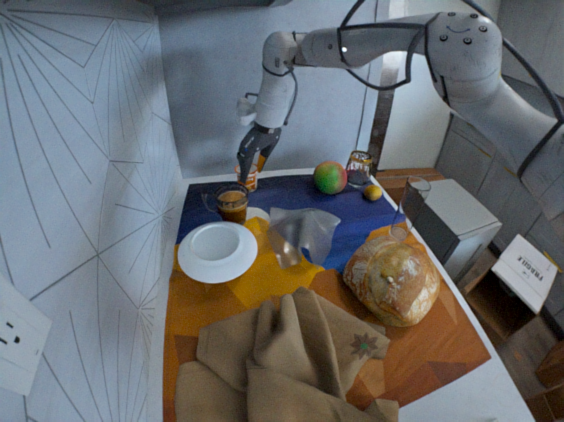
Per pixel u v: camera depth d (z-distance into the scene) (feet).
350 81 2.189
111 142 0.997
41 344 0.403
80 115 0.721
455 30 0.560
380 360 1.132
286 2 1.450
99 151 0.885
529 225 4.172
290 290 1.516
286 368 1.013
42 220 0.519
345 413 0.856
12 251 0.388
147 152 1.506
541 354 3.026
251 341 1.222
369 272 1.355
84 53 0.682
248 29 1.741
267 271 1.630
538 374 2.676
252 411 0.829
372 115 2.450
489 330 3.332
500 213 5.088
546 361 2.735
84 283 0.695
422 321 1.302
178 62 1.796
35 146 0.490
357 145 2.661
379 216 2.044
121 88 1.065
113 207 1.004
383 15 1.769
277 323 1.265
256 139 1.768
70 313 0.577
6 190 0.383
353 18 1.785
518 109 0.569
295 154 2.615
